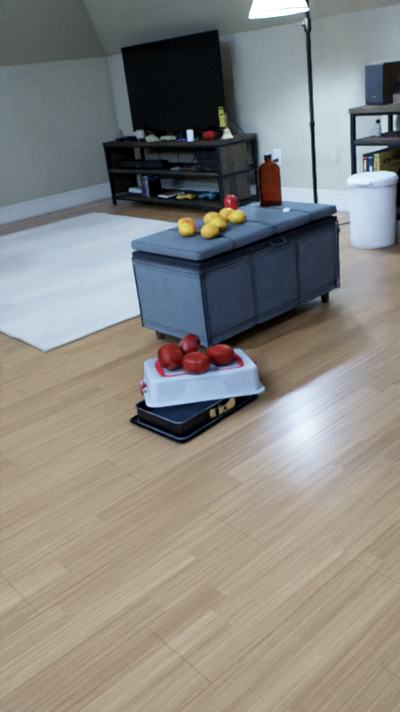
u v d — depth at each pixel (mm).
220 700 1101
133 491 1694
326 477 1653
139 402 2034
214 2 4340
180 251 2278
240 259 2371
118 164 5527
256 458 1770
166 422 1921
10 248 4538
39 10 4847
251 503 1590
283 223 2477
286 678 1126
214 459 1789
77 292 3375
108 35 5369
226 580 1360
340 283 3042
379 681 1099
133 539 1516
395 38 3742
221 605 1298
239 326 2455
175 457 1821
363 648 1164
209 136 4587
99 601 1346
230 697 1104
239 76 4707
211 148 4782
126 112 5825
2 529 1608
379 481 1612
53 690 1157
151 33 5061
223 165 4587
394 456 1703
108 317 2952
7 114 5279
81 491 1721
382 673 1113
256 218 2556
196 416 1921
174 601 1322
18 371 2516
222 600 1310
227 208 2551
